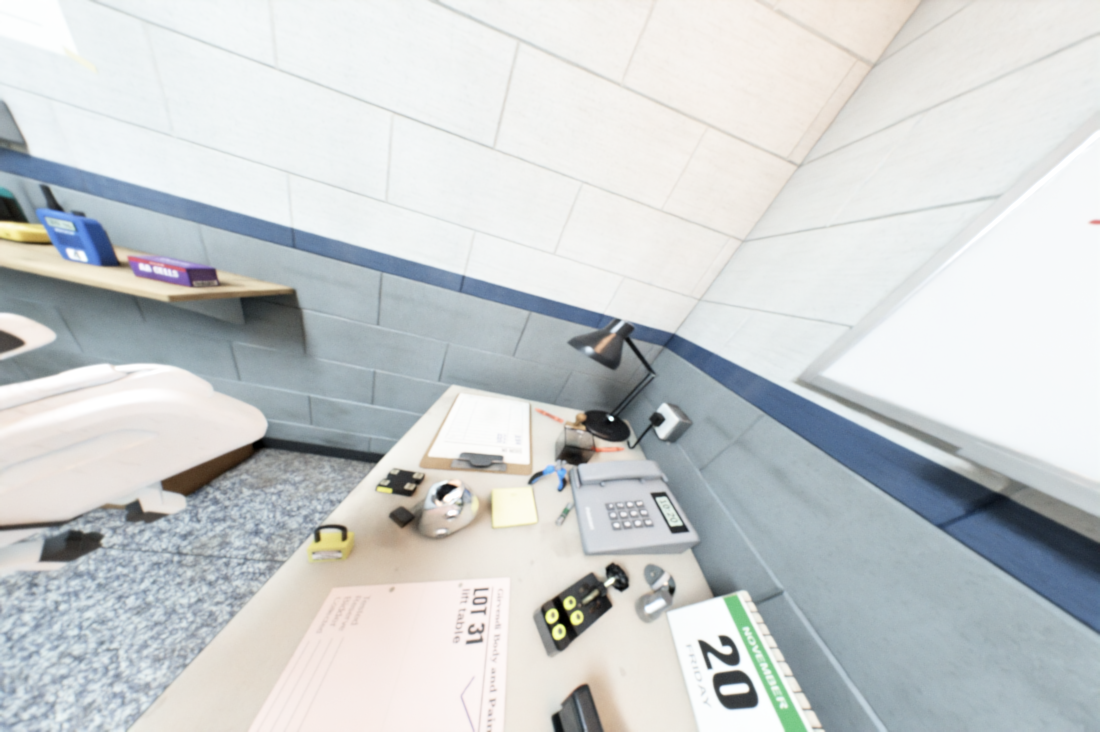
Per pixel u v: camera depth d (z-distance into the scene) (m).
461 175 0.593
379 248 0.671
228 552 0.730
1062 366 0.212
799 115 0.553
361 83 0.510
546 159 0.582
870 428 0.315
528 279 0.724
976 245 0.284
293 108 0.526
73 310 0.737
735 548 0.406
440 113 0.536
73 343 0.791
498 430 0.635
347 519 0.361
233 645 0.237
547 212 0.638
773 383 0.454
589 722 0.214
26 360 0.818
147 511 0.163
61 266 0.471
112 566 0.646
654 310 0.785
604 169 0.595
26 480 0.120
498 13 0.467
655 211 0.643
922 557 0.246
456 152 0.571
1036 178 0.260
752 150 0.583
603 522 0.445
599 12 0.470
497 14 0.468
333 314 0.764
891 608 0.251
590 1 0.463
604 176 0.602
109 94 0.509
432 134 0.554
